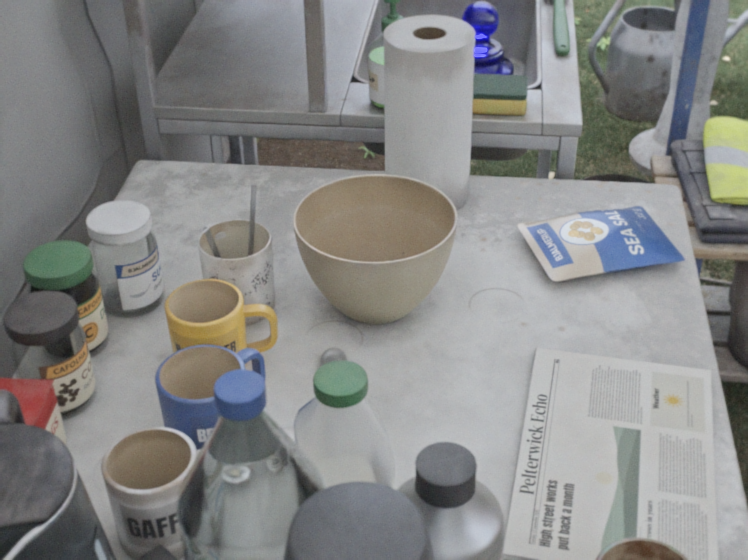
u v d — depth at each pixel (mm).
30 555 727
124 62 1680
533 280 1302
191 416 1015
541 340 1211
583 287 1289
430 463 719
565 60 1653
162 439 978
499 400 1133
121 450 966
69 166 1502
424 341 1212
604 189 1466
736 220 1840
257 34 1748
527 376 1163
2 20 1312
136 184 1494
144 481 1003
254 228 1240
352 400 810
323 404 821
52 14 1479
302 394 1145
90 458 1074
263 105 1548
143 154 1781
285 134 1555
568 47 1663
